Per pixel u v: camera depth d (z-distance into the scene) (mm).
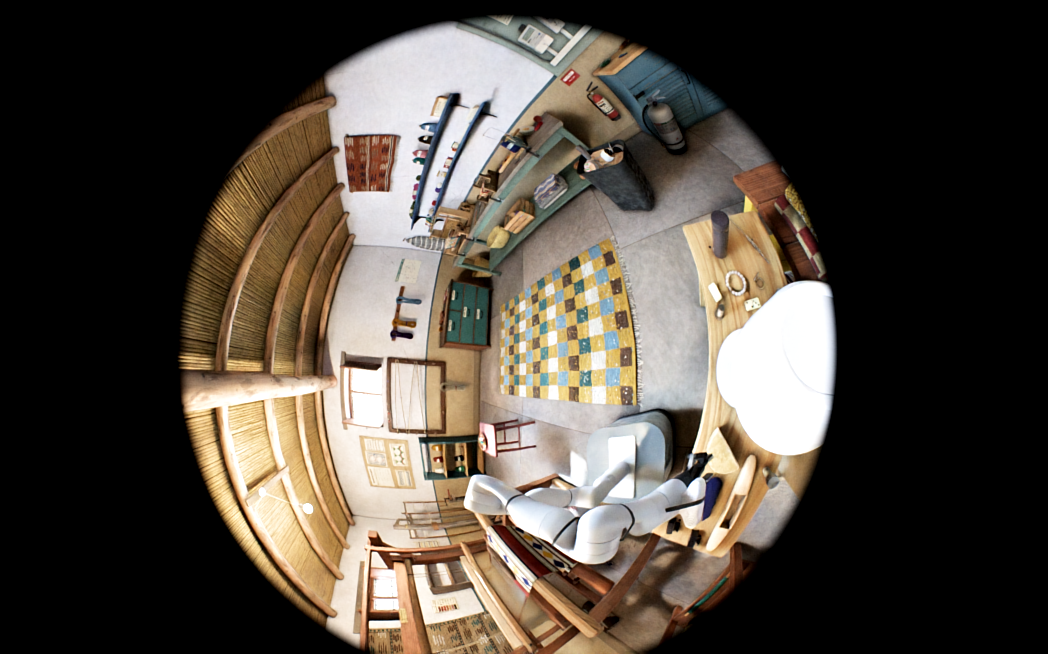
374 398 4423
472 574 482
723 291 172
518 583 304
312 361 1372
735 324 149
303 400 1061
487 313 2807
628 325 955
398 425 2295
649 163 467
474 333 2675
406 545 1219
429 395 2631
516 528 710
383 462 2004
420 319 2682
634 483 509
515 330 2184
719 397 184
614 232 988
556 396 1493
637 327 897
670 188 435
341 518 917
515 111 485
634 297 913
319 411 1365
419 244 2502
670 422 585
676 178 349
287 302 699
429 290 2791
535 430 1691
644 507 124
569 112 414
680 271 585
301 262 763
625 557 406
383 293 2370
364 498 1589
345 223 1396
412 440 2366
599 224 1103
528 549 489
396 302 2422
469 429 2879
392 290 2454
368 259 2200
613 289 1054
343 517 984
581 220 1276
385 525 1483
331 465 1283
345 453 1662
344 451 1661
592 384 1182
